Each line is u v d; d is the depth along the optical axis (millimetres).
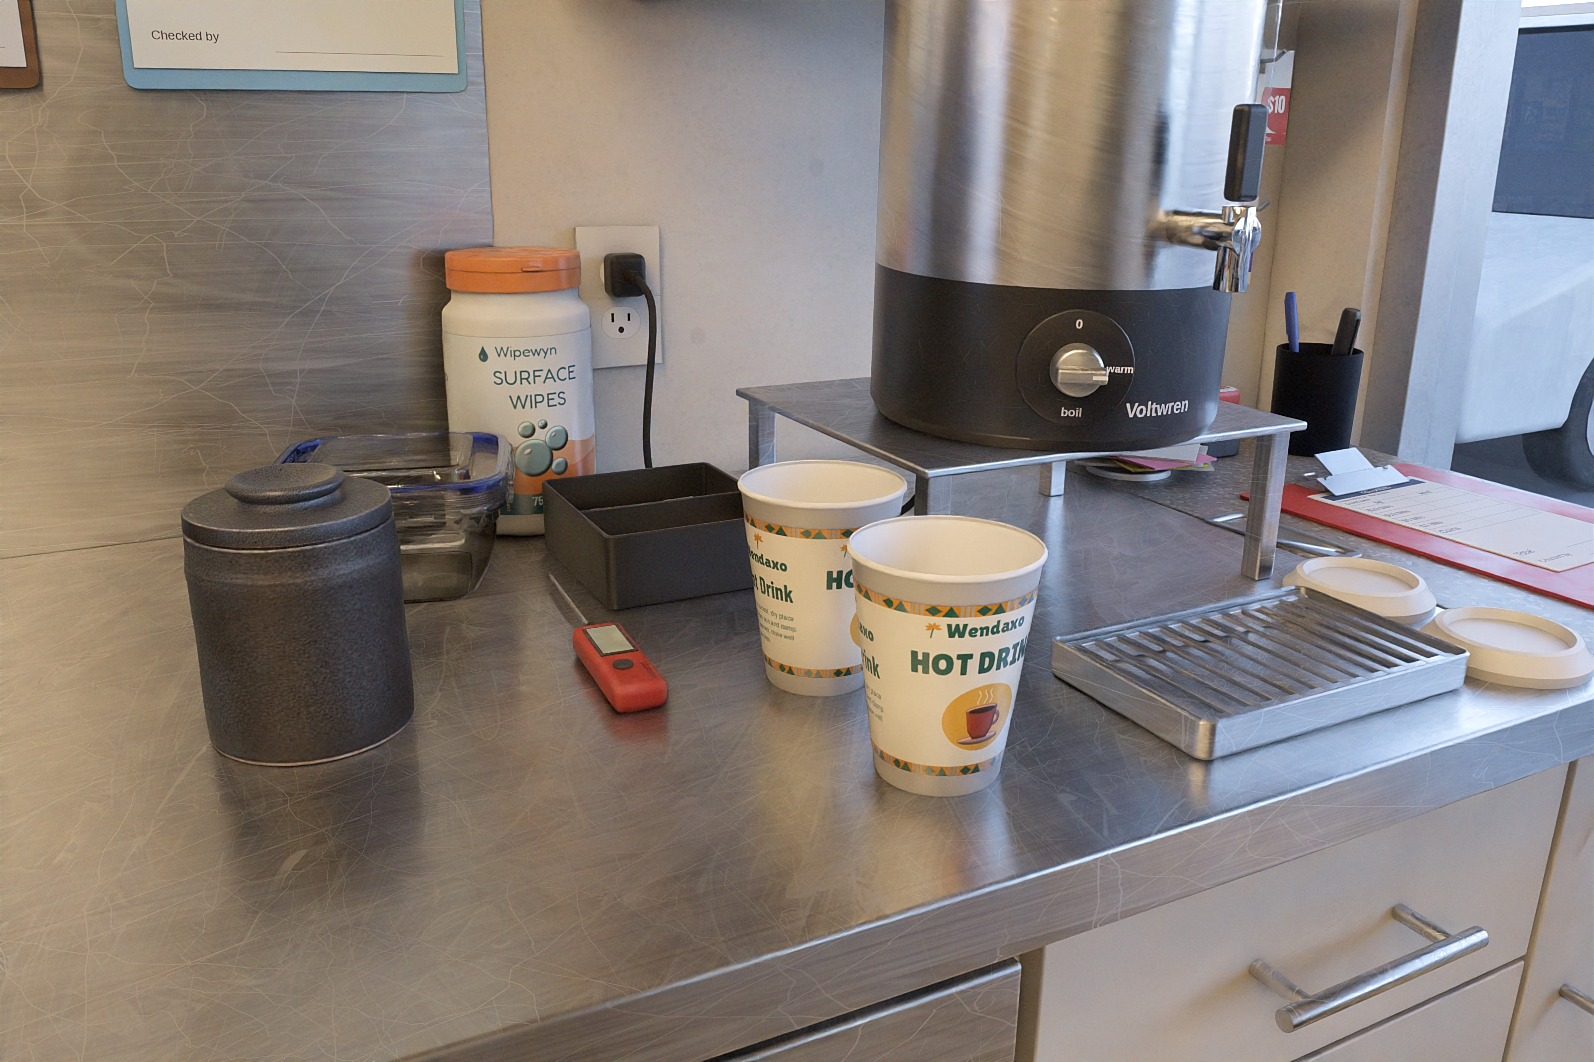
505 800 566
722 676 698
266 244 902
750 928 476
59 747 607
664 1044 451
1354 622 736
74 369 867
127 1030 415
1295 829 587
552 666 709
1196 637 739
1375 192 1235
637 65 990
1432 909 714
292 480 611
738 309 1087
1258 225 664
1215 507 1029
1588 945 816
